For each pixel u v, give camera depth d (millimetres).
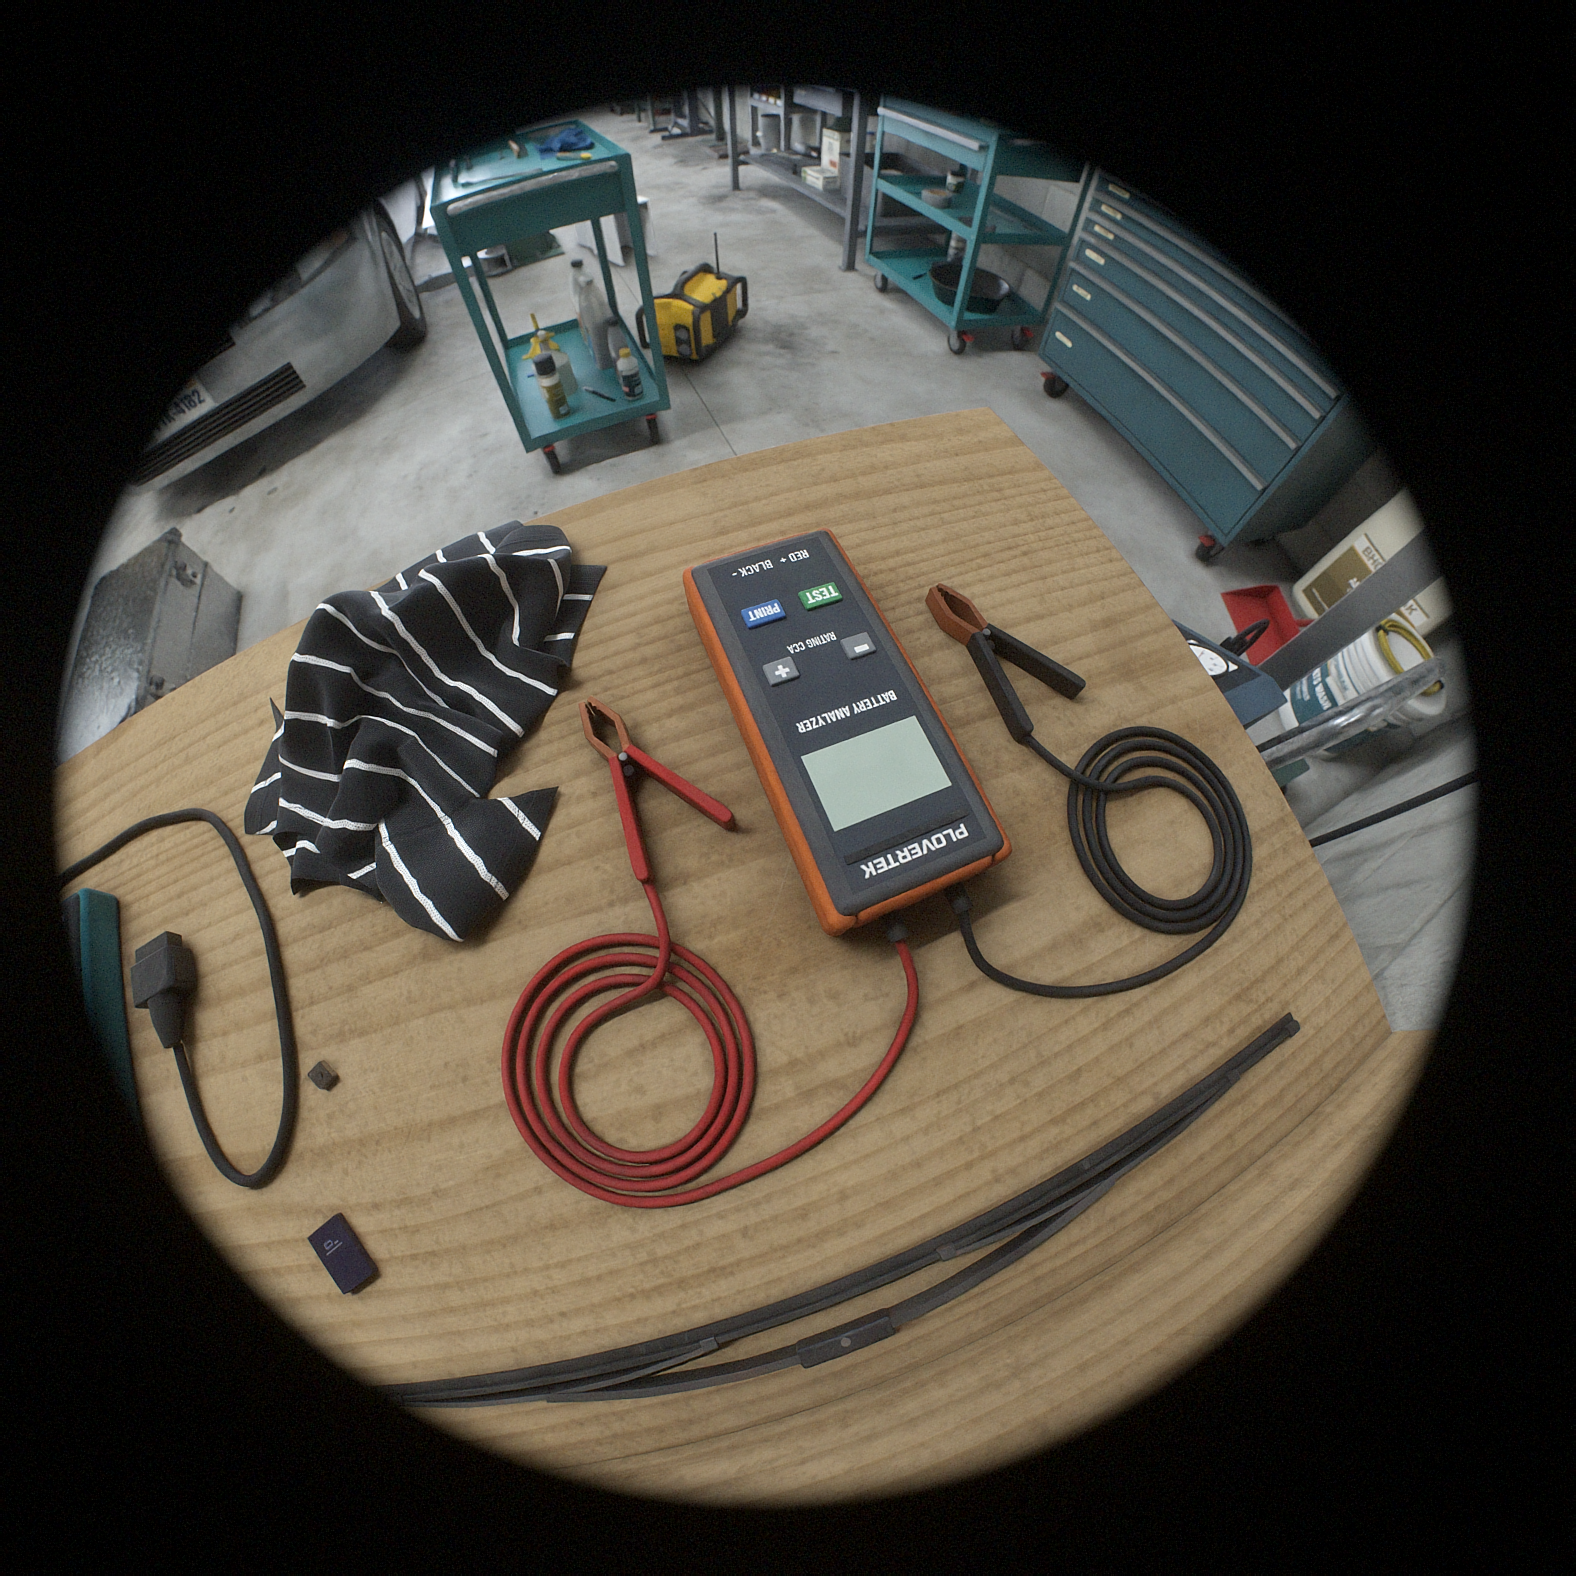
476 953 278
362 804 278
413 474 1708
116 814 309
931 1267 222
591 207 978
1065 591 354
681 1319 215
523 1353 206
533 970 275
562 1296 218
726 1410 197
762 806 304
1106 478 1644
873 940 278
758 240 2363
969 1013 265
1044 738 316
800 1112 250
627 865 294
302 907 286
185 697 343
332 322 1462
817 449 404
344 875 279
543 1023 266
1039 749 302
